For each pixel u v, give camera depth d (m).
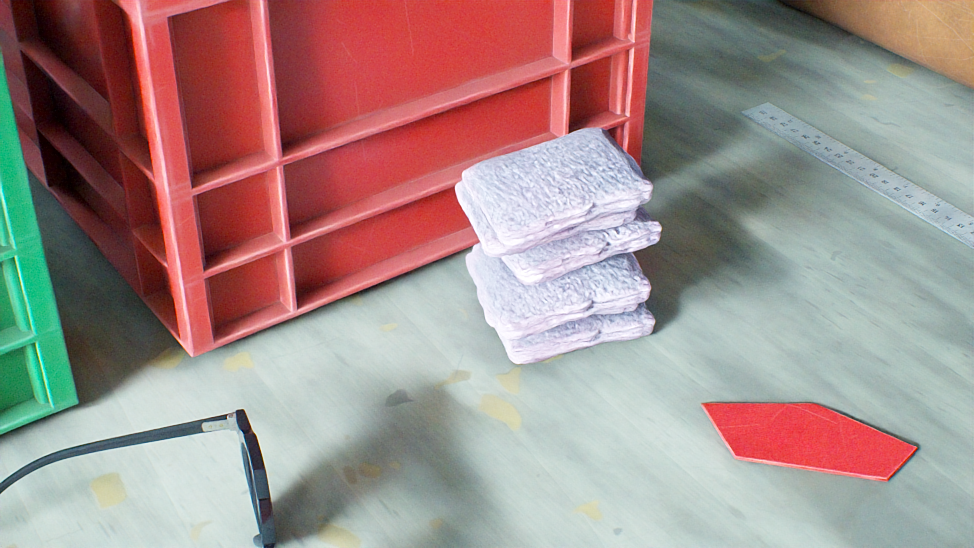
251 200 0.671
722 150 0.868
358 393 0.669
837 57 0.982
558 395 0.668
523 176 0.663
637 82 0.779
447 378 0.678
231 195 0.662
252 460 0.557
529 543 0.586
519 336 0.658
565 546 0.584
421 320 0.718
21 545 0.583
